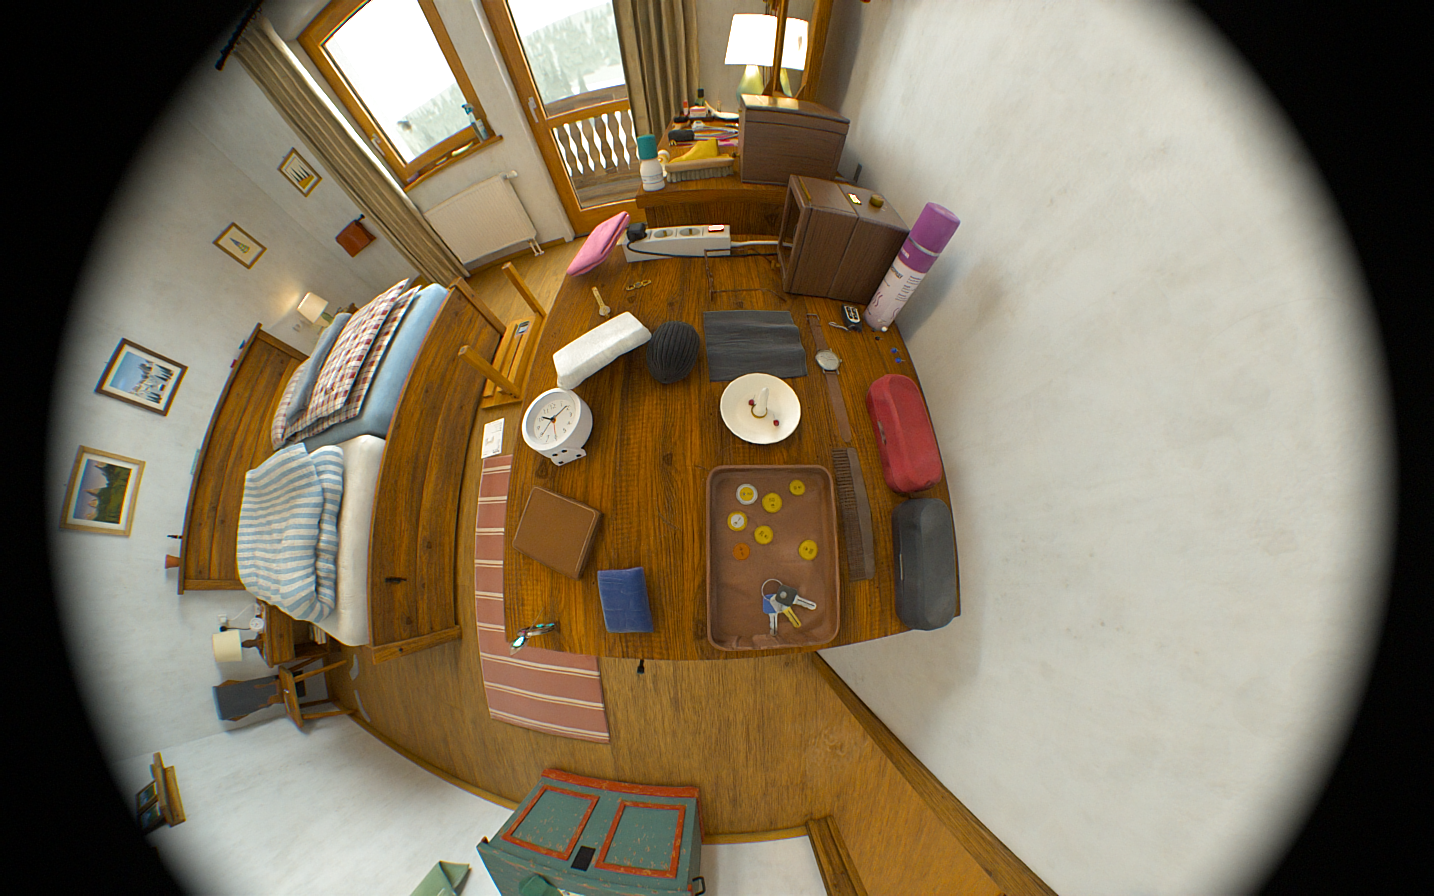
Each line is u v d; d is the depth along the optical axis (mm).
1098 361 108
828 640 257
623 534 308
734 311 383
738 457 329
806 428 339
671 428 338
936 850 576
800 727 867
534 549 284
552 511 295
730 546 302
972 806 157
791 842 640
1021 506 215
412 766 604
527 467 326
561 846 396
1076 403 139
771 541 303
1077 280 102
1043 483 186
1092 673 98
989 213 160
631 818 582
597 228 376
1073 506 150
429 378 827
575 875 299
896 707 407
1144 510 79
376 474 625
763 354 359
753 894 401
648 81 536
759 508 311
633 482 322
